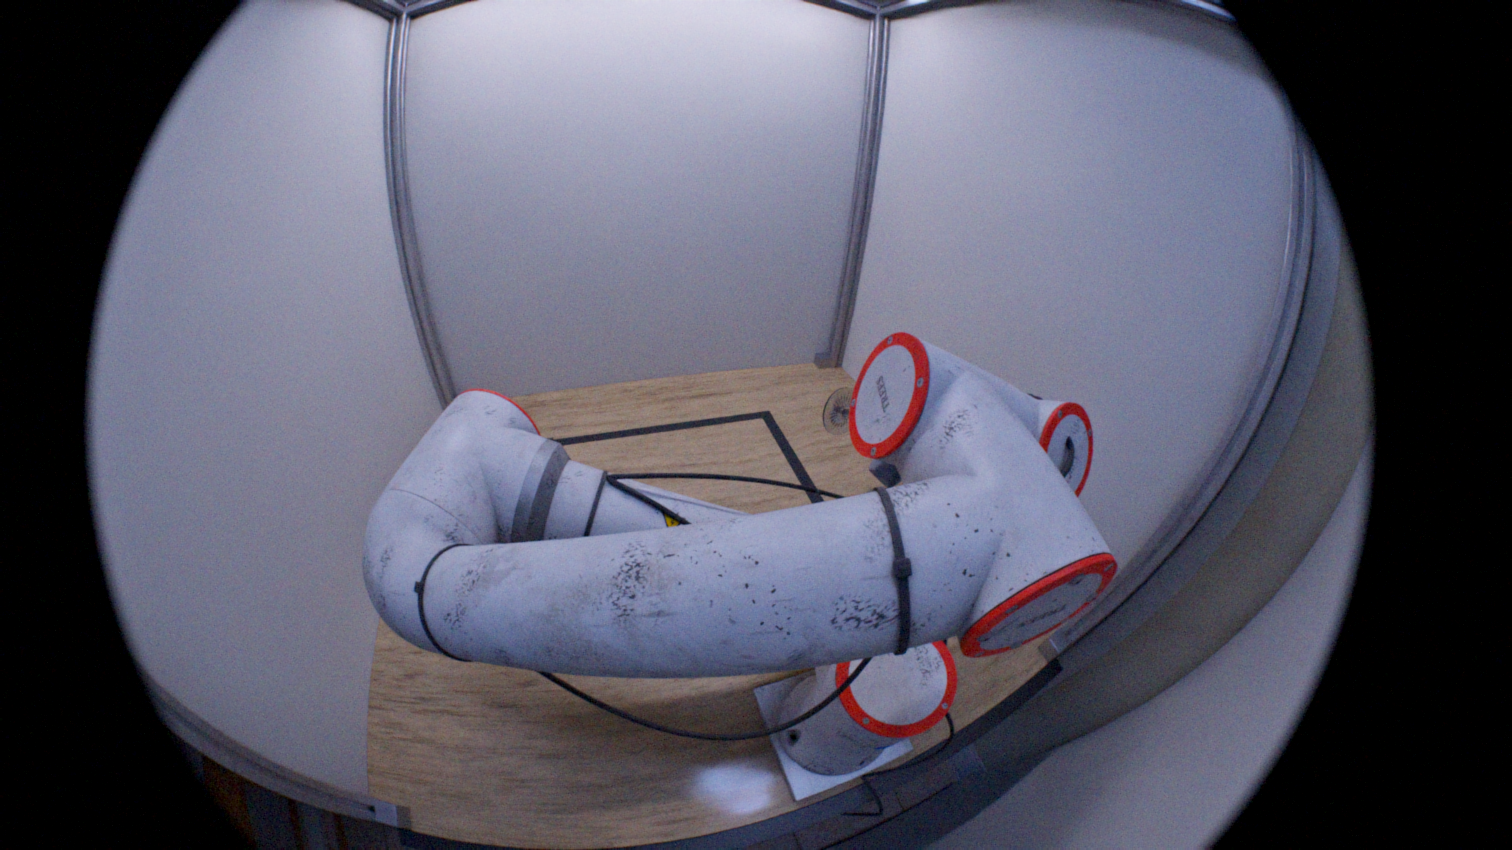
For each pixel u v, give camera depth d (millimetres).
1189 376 275
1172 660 289
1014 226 527
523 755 344
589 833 274
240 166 125
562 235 785
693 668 147
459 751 320
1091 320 428
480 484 280
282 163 208
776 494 762
